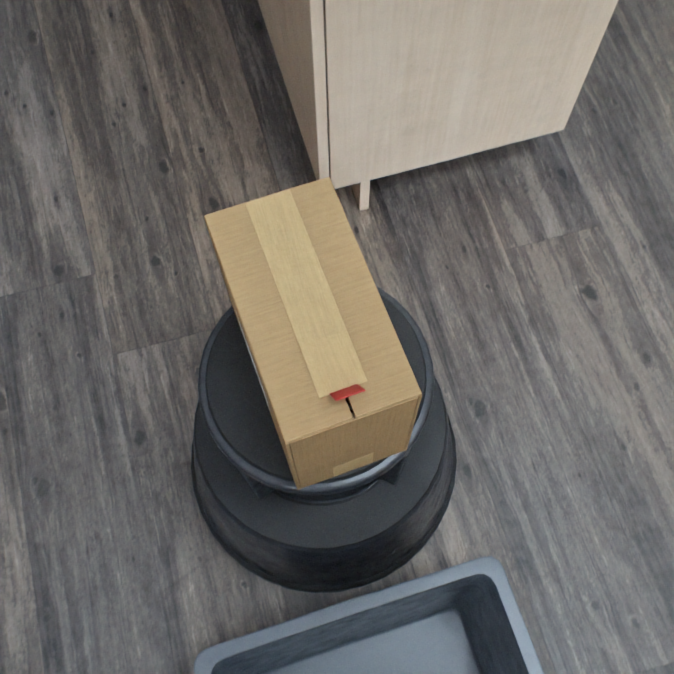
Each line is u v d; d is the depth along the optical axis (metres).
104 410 1.411
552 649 1.273
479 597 1.166
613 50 1.688
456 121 1.376
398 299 1.488
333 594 1.301
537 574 1.312
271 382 0.764
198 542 1.330
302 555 1.144
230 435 0.962
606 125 1.623
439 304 1.484
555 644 1.275
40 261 1.515
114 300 1.487
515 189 1.572
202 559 1.320
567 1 1.190
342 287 0.800
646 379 1.432
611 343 1.456
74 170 1.586
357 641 1.270
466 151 1.470
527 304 1.484
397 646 1.268
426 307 1.482
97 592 1.303
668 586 1.307
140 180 1.579
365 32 1.123
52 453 1.384
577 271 1.508
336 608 1.075
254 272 0.806
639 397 1.420
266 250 0.814
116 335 1.462
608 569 1.316
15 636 1.281
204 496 1.239
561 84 1.369
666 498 1.357
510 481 1.366
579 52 1.306
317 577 1.236
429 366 1.002
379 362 0.772
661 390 1.424
